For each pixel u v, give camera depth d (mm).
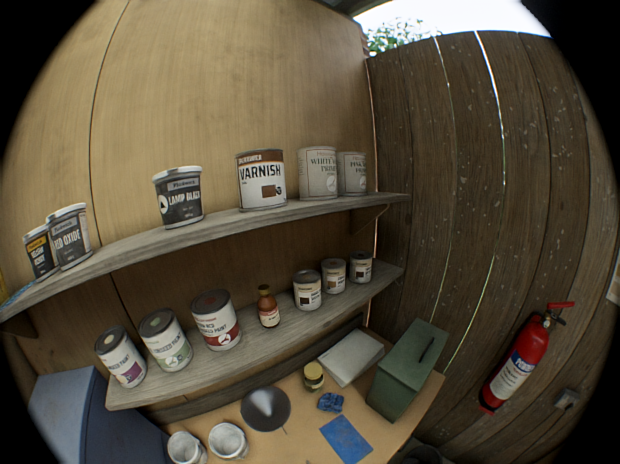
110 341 212
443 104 412
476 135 360
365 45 565
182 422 445
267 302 440
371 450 378
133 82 183
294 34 370
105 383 198
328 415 547
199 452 310
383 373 464
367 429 465
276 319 461
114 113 186
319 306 542
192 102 312
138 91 206
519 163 255
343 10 445
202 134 360
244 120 411
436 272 649
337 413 551
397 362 468
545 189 189
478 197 432
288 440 453
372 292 584
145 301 363
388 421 475
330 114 561
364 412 536
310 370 639
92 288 248
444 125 448
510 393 228
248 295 560
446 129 448
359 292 590
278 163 338
